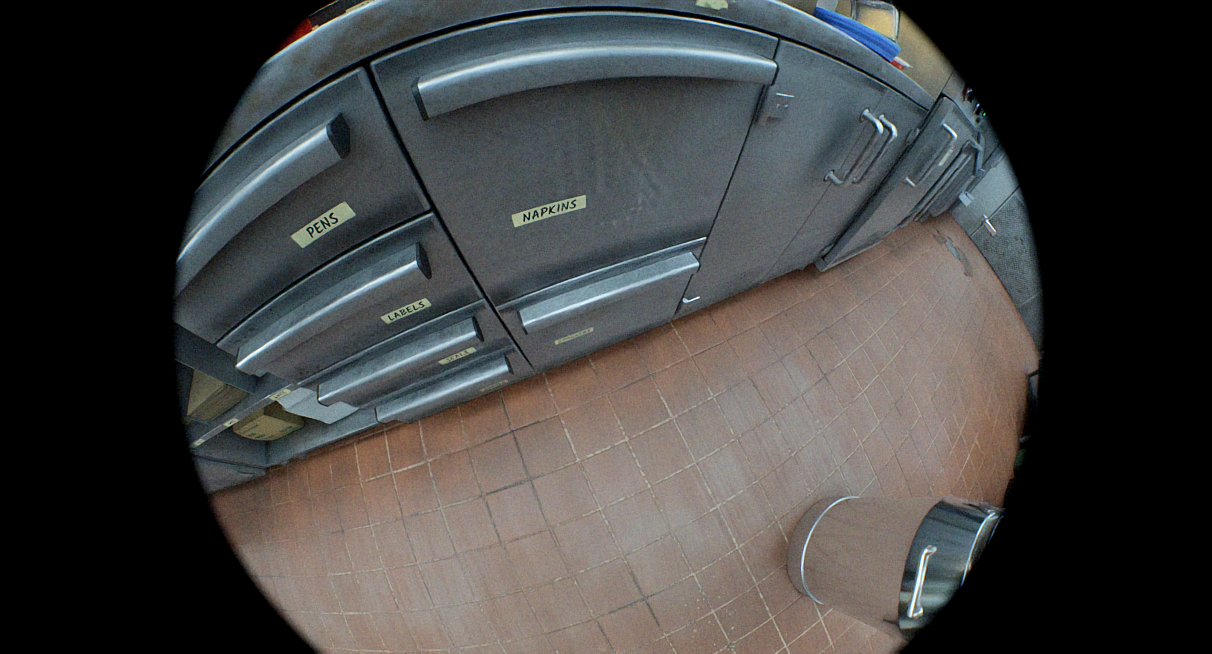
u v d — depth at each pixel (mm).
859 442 775
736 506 708
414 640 451
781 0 196
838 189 525
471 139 199
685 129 276
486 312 422
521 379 713
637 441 803
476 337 405
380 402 494
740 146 326
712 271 635
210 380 248
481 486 725
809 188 478
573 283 459
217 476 334
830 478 726
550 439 800
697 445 797
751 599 564
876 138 313
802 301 1048
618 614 562
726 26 168
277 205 136
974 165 830
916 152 431
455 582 576
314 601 421
